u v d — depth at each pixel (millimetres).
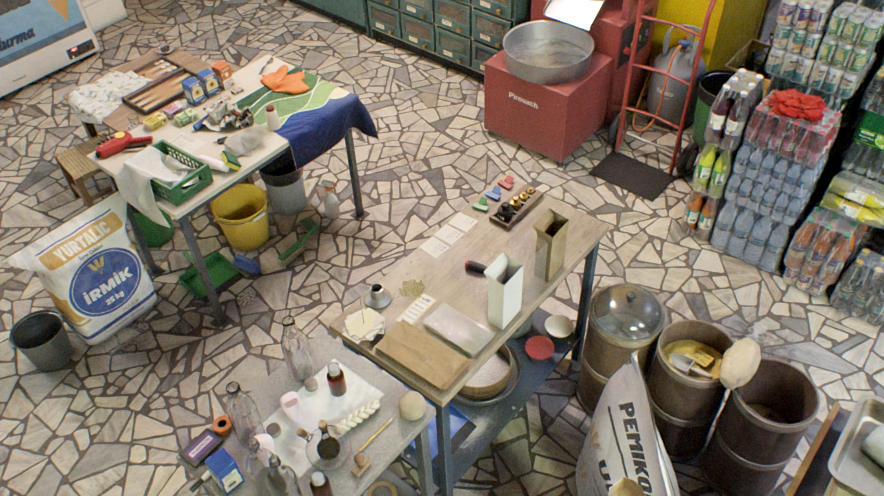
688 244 3945
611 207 4159
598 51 4342
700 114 4379
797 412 2784
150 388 3395
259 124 3483
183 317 3681
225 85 3671
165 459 3144
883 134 3402
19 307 3752
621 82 4495
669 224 4055
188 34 5588
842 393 3289
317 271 3874
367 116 3688
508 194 3011
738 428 2690
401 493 2798
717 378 2688
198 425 3256
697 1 4345
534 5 4444
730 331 3540
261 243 3995
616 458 2501
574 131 4319
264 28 5624
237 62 5302
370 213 4172
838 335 3509
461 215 2931
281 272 3877
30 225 4170
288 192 4047
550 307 3669
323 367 2443
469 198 4239
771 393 2859
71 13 5093
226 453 2104
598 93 4350
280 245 4013
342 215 4166
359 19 5405
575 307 3666
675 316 3611
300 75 3739
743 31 4795
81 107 4072
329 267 3893
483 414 3049
